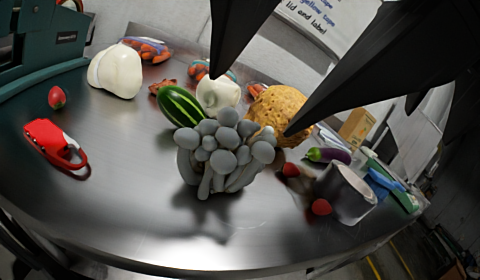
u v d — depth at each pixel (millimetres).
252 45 708
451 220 2772
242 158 127
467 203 2294
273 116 253
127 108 192
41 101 101
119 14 485
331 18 667
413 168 780
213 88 220
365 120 805
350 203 191
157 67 416
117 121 162
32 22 59
